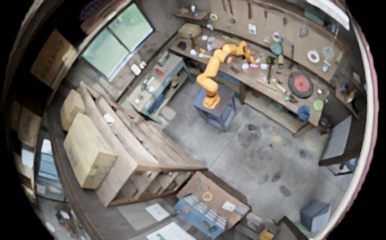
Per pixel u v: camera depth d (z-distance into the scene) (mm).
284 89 1579
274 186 1867
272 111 2166
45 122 1306
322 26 701
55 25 954
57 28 1005
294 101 1498
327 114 1667
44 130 1313
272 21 1278
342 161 957
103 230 469
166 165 1050
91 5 924
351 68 710
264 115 2367
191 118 2780
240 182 2087
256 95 2288
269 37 1525
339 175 1216
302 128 1634
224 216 1310
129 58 2052
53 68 907
